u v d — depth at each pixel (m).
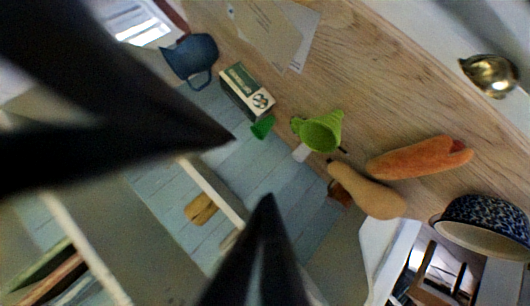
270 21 0.252
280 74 0.330
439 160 0.175
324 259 0.434
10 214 0.392
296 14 0.214
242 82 0.403
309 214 0.523
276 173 0.551
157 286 0.287
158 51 0.452
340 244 0.431
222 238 0.465
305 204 0.531
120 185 0.430
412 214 0.332
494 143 0.152
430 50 0.185
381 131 0.248
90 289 0.266
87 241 0.248
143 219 0.401
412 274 1.453
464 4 0.254
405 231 0.551
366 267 0.325
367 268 0.325
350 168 0.356
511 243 0.164
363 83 0.216
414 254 1.806
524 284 0.604
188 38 0.396
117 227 0.317
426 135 0.200
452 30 0.213
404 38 0.157
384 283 0.487
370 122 0.252
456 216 0.188
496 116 0.141
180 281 0.341
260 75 0.392
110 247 0.272
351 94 0.242
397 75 0.178
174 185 0.492
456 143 0.167
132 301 0.233
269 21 0.253
